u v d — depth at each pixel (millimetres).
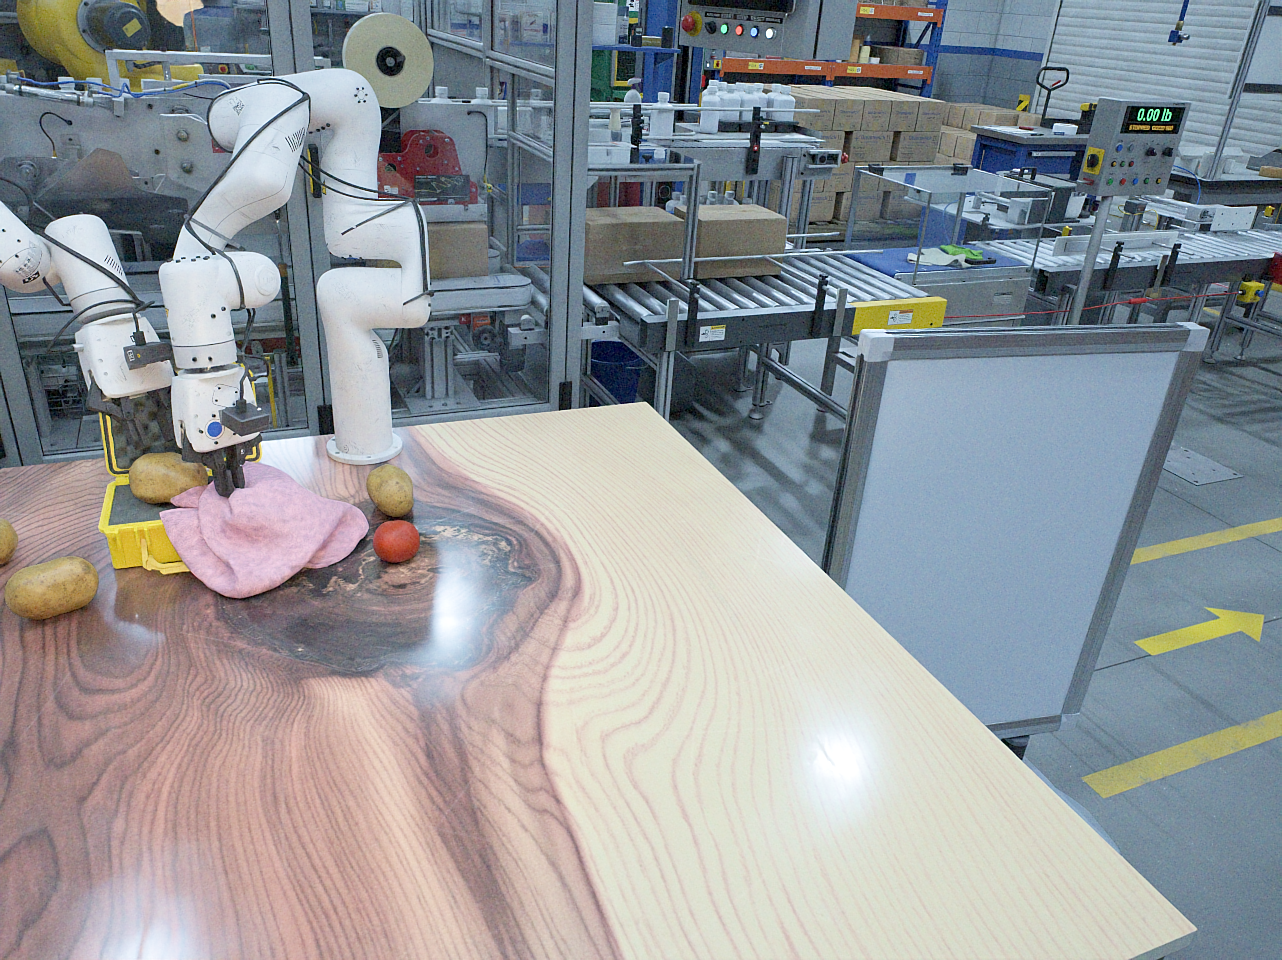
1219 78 7976
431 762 1010
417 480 1570
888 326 3282
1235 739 2457
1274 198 5426
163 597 1240
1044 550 1837
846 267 3648
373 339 1561
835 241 6936
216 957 797
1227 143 7966
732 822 963
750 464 3721
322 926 830
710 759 1041
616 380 3957
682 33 2571
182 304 1205
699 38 2534
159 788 955
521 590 1306
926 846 952
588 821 953
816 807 988
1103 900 907
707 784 1007
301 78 1434
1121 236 4045
